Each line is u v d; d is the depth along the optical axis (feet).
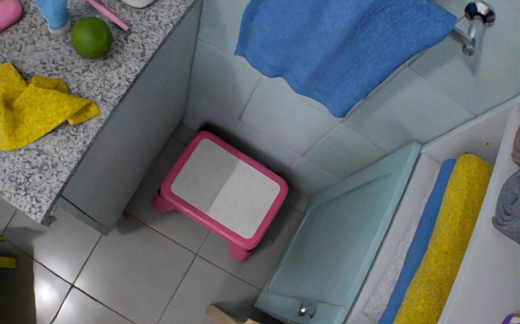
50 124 1.959
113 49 2.171
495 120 2.149
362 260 2.596
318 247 3.695
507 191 1.771
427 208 2.421
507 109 2.022
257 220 4.273
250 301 4.751
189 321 4.557
